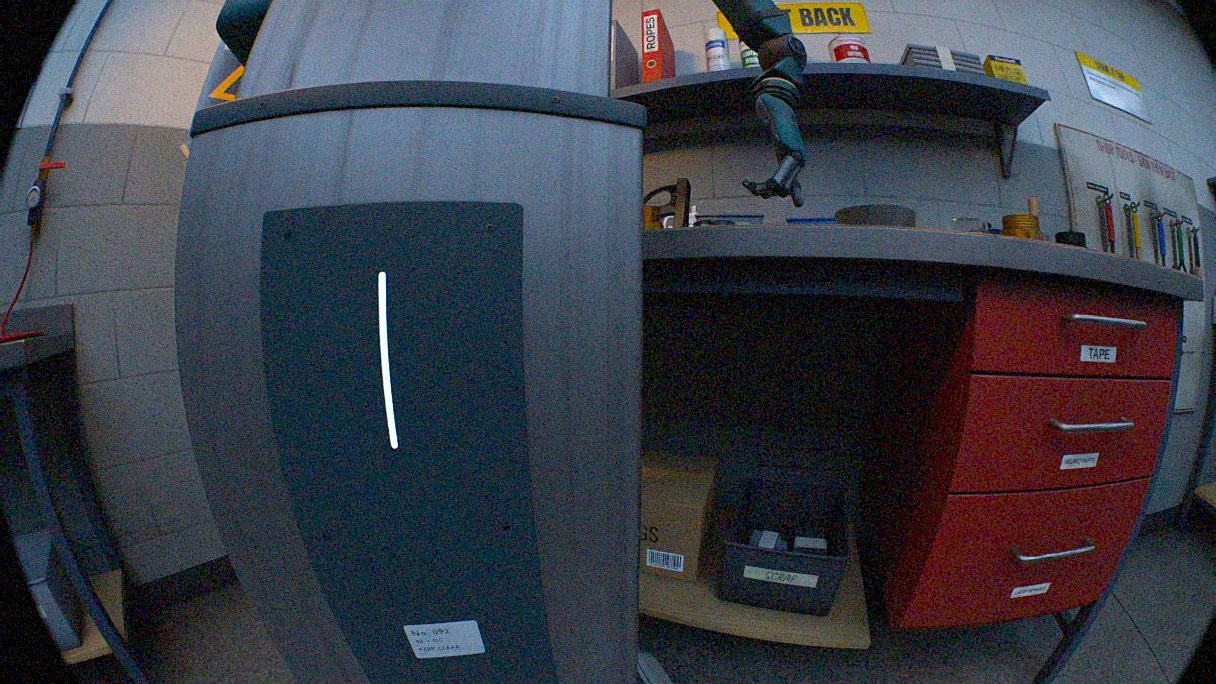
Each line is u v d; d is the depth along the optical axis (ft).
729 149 3.328
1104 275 0.747
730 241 1.482
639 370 0.678
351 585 0.484
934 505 1.350
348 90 0.420
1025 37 1.660
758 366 3.432
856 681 1.721
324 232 0.442
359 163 0.456
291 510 0.445
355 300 0.474
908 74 1.968
